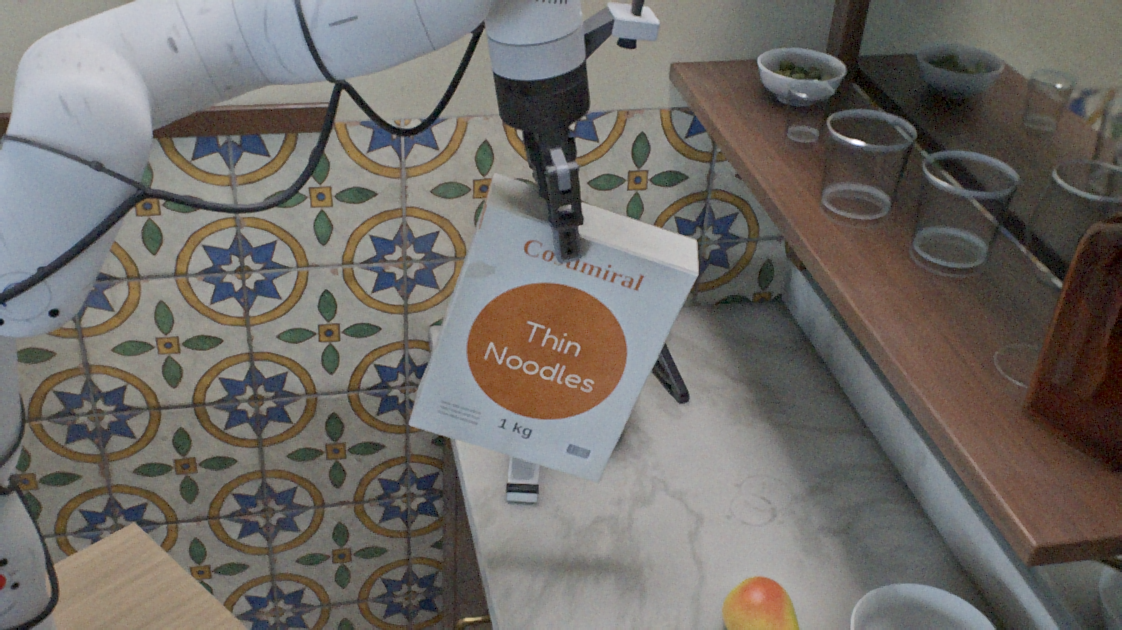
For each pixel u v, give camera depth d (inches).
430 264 62.33
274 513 69.07
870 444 58.13
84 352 60.81
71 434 63.27
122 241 57.99
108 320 60.12
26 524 40.14
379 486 69.67
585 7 56.57
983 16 47.90
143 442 64.51
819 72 55.43
